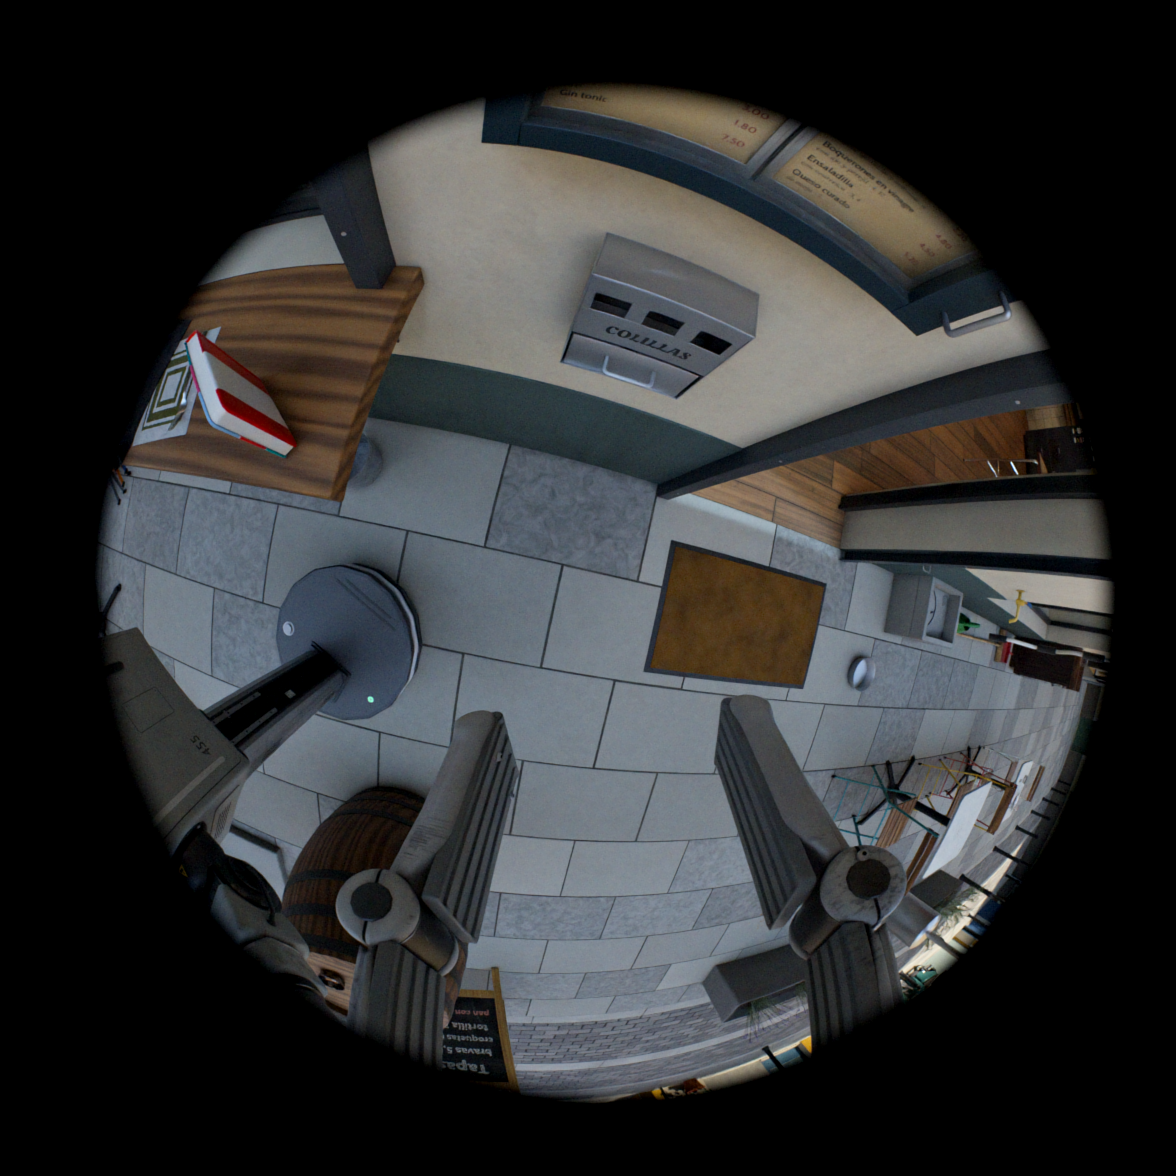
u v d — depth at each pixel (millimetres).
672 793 1770
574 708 1619
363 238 318
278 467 443
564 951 1731
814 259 323
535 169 267
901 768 2261
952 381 395
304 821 1350
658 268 392
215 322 356
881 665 2060
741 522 1732
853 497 1782
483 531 1479
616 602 1624
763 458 920
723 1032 2348
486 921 1604
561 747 1620
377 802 1261
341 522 1337
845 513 1882
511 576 1518
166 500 1058
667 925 1875
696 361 531
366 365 462
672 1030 2117
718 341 535
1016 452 2606
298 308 412
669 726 1730
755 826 74
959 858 3148
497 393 986
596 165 257
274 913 205
